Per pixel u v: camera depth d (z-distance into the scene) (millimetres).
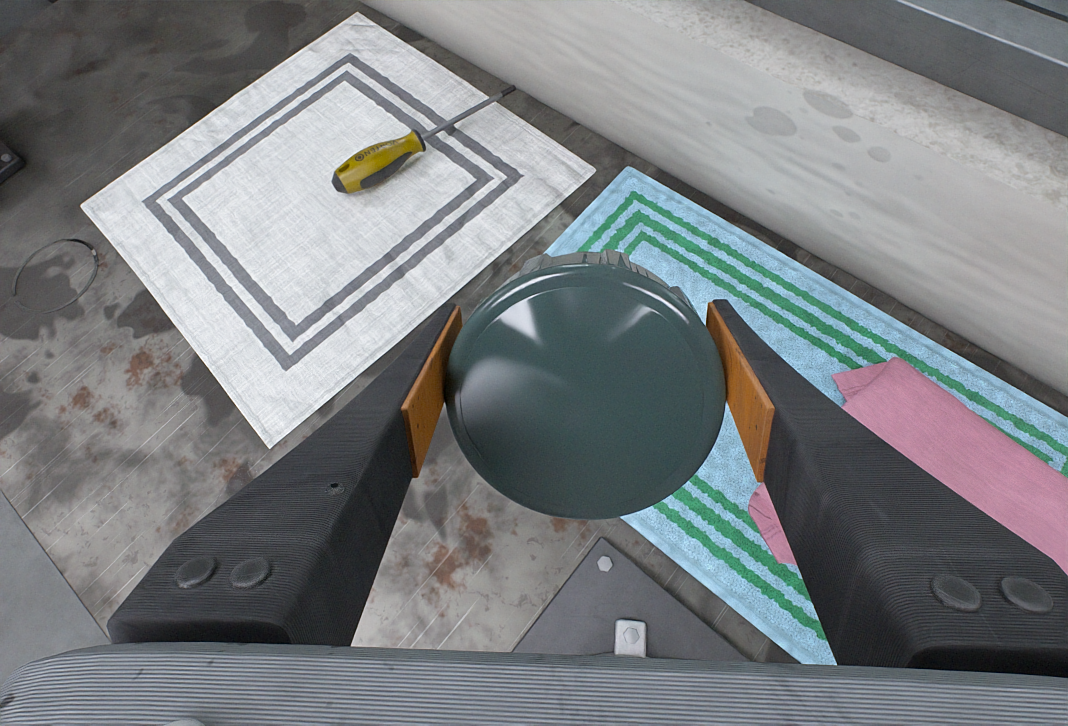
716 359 121
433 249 600
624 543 469
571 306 120
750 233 577
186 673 52
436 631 455
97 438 547
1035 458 455
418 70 709
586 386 126
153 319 596
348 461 89
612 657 52
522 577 466
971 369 499
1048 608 59
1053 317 449
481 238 600
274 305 588
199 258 621
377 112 686
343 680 50
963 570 65
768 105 480
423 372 117
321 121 688
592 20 539
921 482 78
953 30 409
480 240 600
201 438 538
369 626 461
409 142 625
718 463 484
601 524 477
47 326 604
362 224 621
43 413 563
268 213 638
